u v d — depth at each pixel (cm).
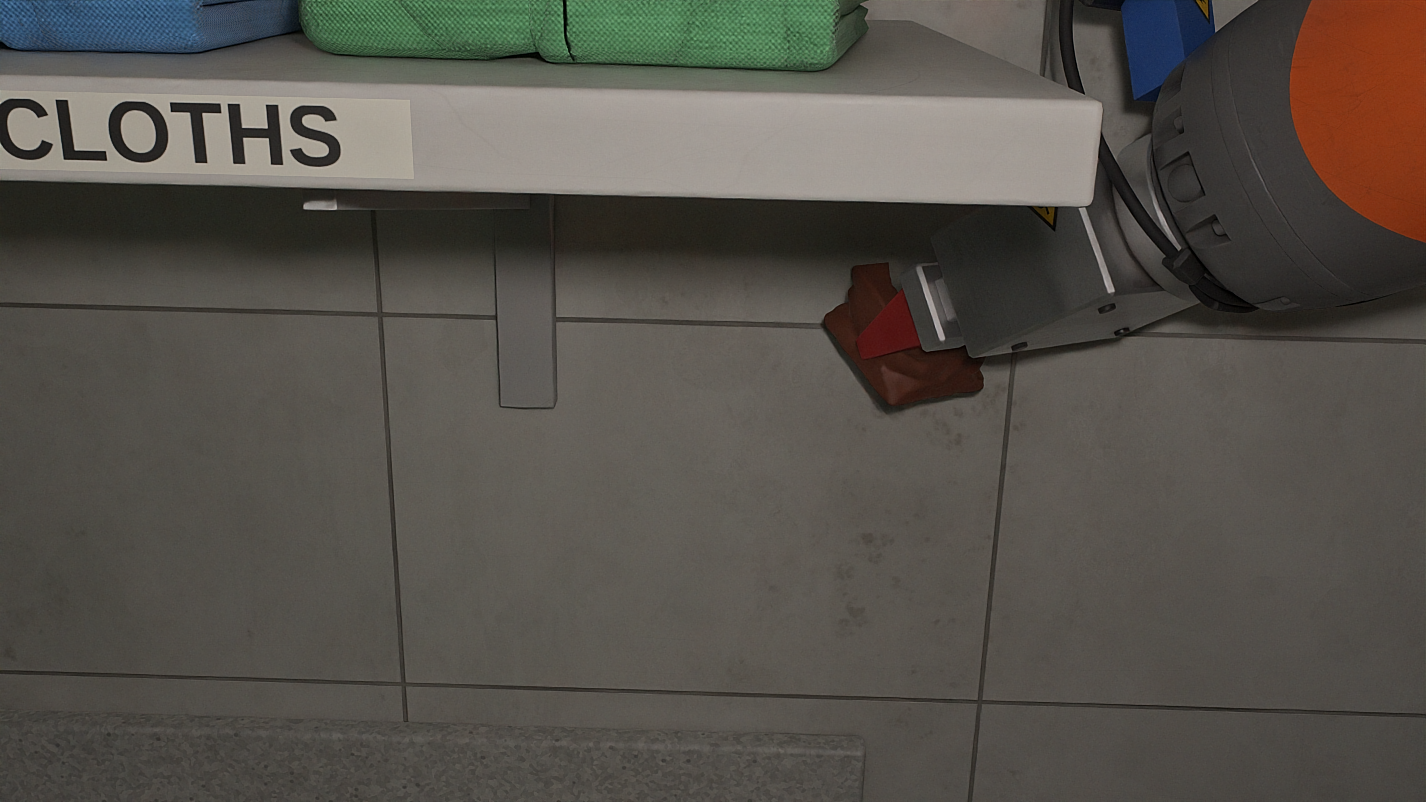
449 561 65.3
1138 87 45.8
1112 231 44.4
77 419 63.4
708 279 60.3
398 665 67.3
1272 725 67.2
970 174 26.4
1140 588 64.9
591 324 61.2
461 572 65.5
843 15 34.8
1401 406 61.5
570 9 29.9
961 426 62.4
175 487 64.4
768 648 66.5
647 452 63.2
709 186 26.6
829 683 67.0
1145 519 63.7
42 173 26.9
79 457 64.0
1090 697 66.9
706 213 59.4
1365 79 35.5
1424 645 65.5
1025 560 64.5
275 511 64.7
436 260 60.4
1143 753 67.9
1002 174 26.4
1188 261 43.4
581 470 63.6
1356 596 64.7
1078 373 61.4
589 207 59.4
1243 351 60.8
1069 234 44.3
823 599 65.5
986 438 62.5
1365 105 35.7
